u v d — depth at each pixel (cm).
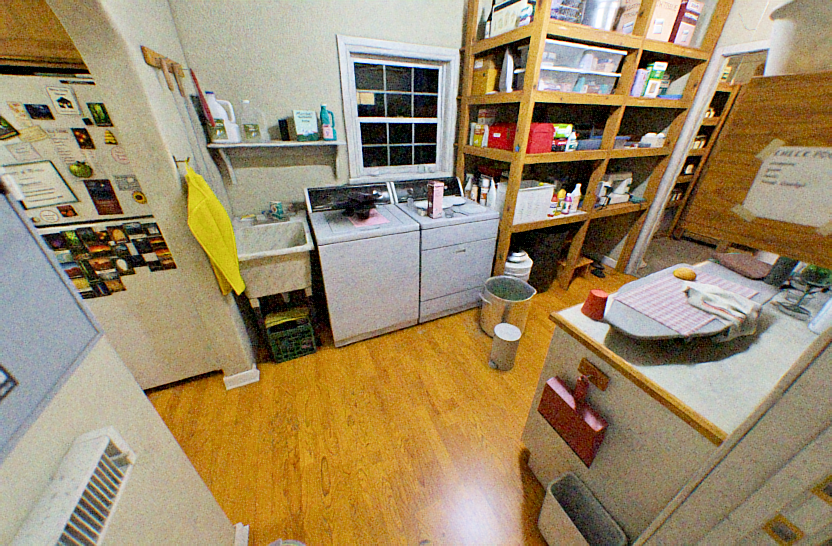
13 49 106.6
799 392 45.2
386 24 203.7
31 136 109.5
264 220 203.5
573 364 104.0
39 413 35.9
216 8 165.9
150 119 113.1
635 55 195.7
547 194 218.1
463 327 233.8
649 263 342.4
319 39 191.6
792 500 48.1
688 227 66.0
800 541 48.1
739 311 95.3
